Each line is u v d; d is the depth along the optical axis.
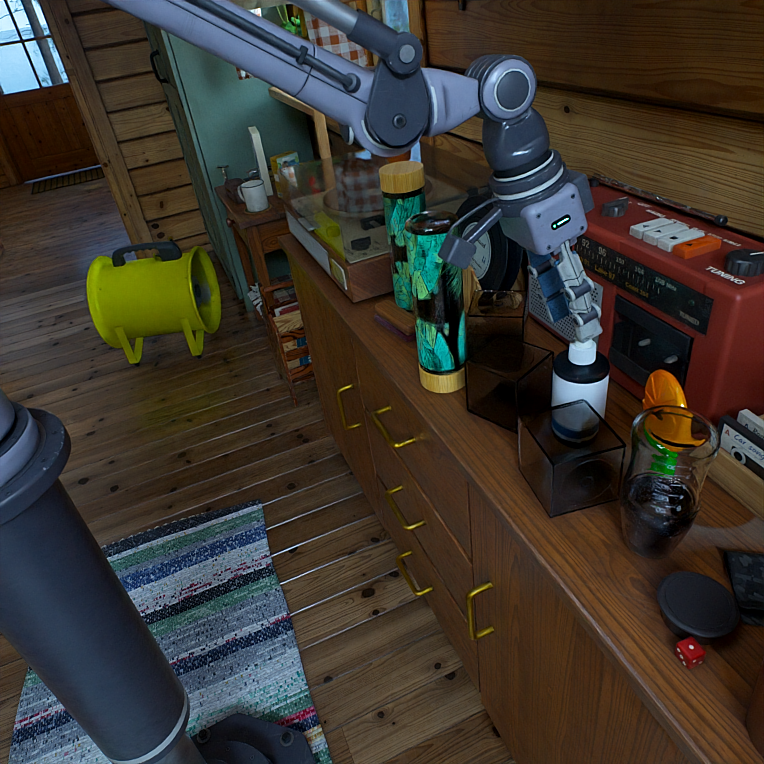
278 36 0.407
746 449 0.574
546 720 0.730
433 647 1.276
